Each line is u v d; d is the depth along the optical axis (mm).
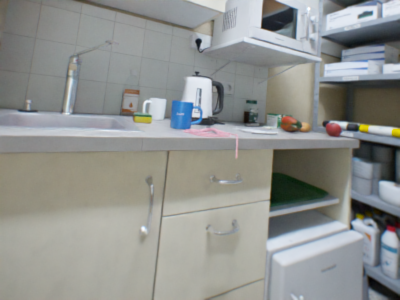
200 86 1015
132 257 572
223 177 709
